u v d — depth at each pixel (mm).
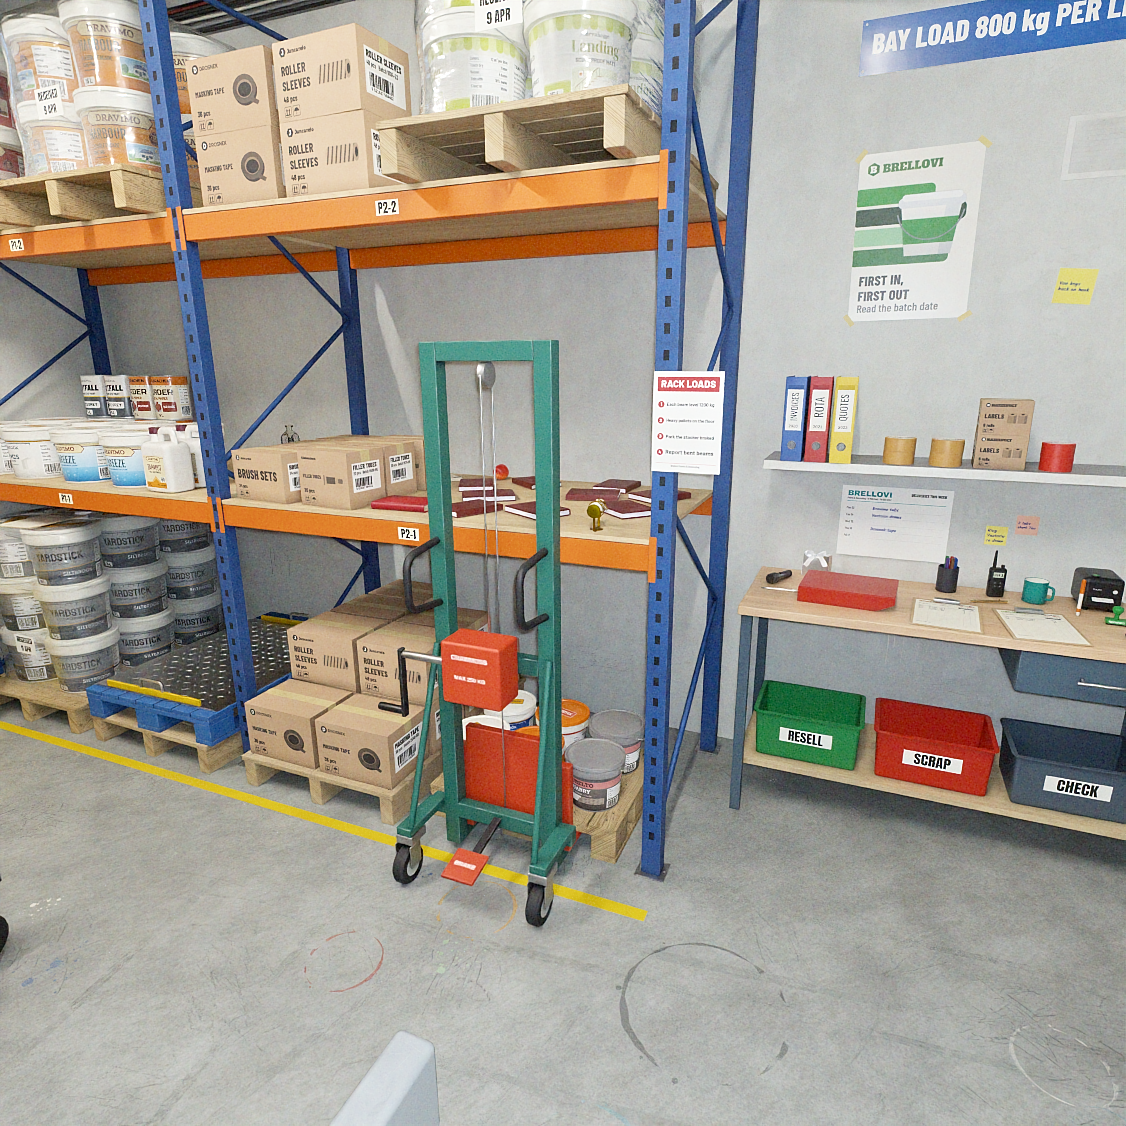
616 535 2361
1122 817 2531
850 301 2882
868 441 2987
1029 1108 1803
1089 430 2684
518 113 2038
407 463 3074
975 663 3041
